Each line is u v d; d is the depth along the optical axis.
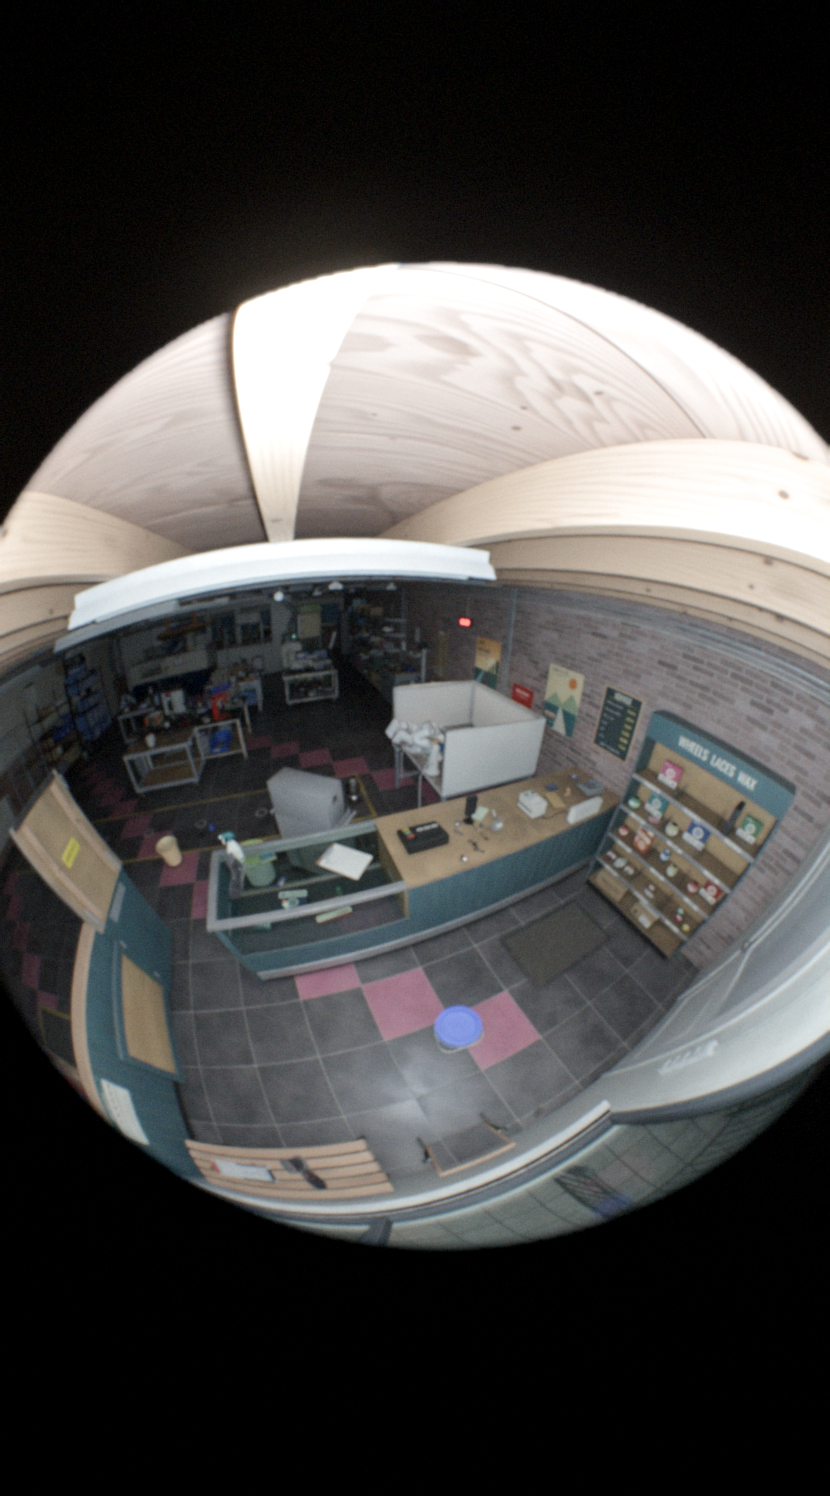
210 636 8.259
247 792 3.984
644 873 2.512
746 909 1.498
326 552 0.832
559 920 2.577
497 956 2.273
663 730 1.994
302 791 2.352
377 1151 0.764
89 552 0.300
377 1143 0.825
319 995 1.822
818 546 0.115
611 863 2.679
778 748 1.299
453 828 2.320
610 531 0.481
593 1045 1.462
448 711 4.209
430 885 1.990
